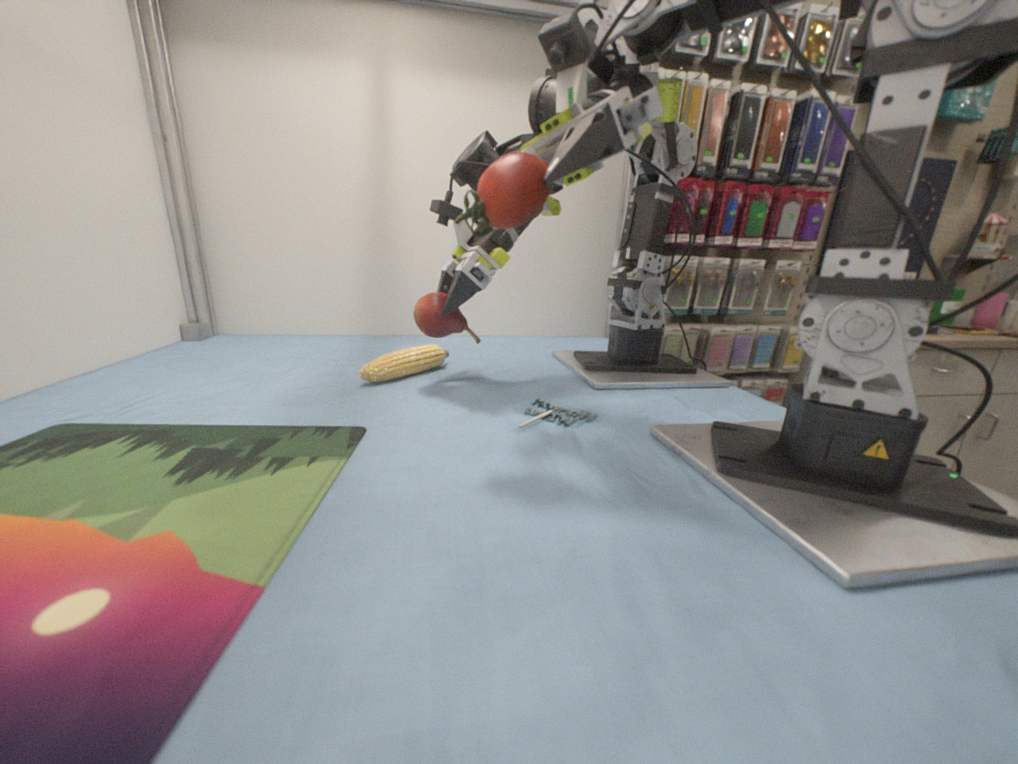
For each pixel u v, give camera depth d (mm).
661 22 394
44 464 373
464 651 214
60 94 611
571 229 1047
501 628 228
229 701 186
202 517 308
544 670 206
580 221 1045
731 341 1545
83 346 644
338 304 1005
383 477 378
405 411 541
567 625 231
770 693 199
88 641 209
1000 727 187
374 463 403
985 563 282
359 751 169
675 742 177
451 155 949
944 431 1535
